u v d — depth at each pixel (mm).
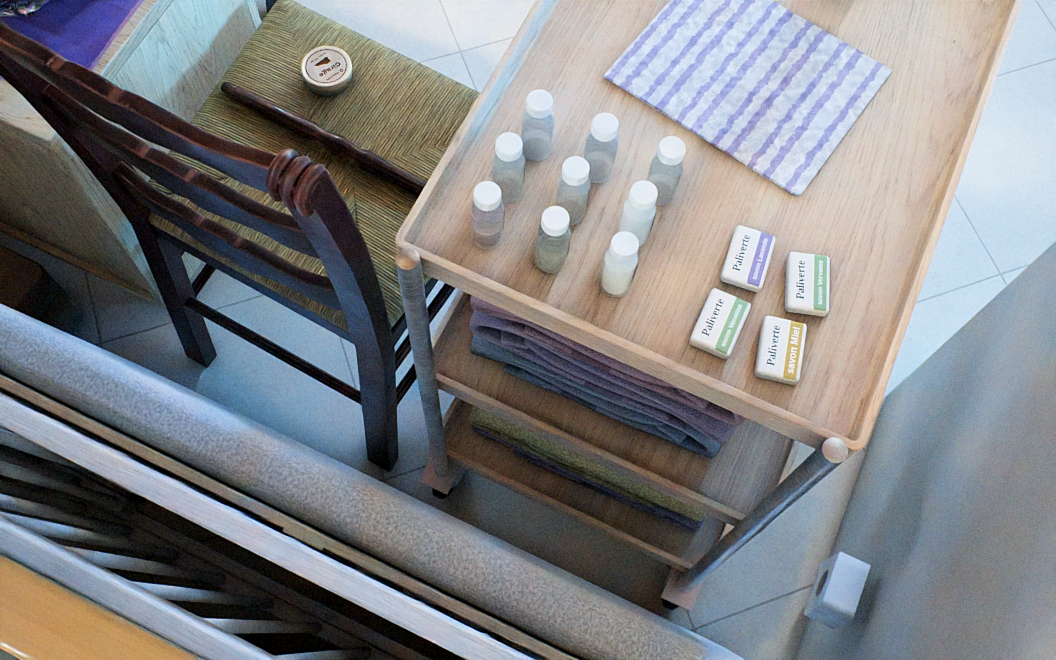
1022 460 1067
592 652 1090
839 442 877
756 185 1019
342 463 1668
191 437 1160
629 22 1091
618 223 997
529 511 1725
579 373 1179
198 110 1473
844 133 1040
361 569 1379
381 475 1741
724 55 1073
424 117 1472
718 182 1019
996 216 1974
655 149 1031
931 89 1070
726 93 1054
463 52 2081
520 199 1004
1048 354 1128
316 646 1631
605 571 1691
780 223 1003
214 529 847
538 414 1266
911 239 1001
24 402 1297
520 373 1260
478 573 1111
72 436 871
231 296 1858
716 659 1086
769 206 1010
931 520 1271
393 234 1398
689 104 1048
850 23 1100
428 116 1473
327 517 1134
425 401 1268
